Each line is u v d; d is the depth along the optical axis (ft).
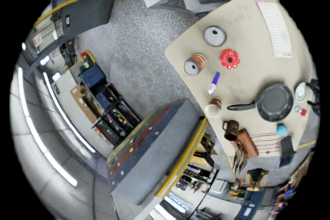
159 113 6.255
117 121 12.317
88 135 9.620
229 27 0.647
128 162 3.520
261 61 0.640
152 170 3.377
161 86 5.899
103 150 10.419
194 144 4.423
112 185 2.614
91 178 8.488
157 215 9.480
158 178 3.440
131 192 2.658
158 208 10.255
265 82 0.741
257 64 0.704
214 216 6.955
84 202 3.412
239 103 1.220
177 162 3.890
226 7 0.471
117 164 3.944
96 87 10.813
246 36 0.588
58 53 10.411
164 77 5.220
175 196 16.772
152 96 7.298
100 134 10.233
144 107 9.581
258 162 4.463
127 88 9.027
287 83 0.456
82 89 9.569
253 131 1.291
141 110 10.642
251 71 0.818
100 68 10.171
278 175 2.911
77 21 2.045
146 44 4.225
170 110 5.388
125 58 5.969
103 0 2.015
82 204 2.948
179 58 1.374
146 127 5.694
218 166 9.232
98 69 9.845
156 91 6.562
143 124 6.608
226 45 0.833
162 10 2.481
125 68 6.840
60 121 11.703
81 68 8.584
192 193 15.038
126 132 12.746
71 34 2.439
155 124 5.148
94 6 2.009
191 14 1.983
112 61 7.265
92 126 10.169
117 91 11.489
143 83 6.818
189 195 14.952
